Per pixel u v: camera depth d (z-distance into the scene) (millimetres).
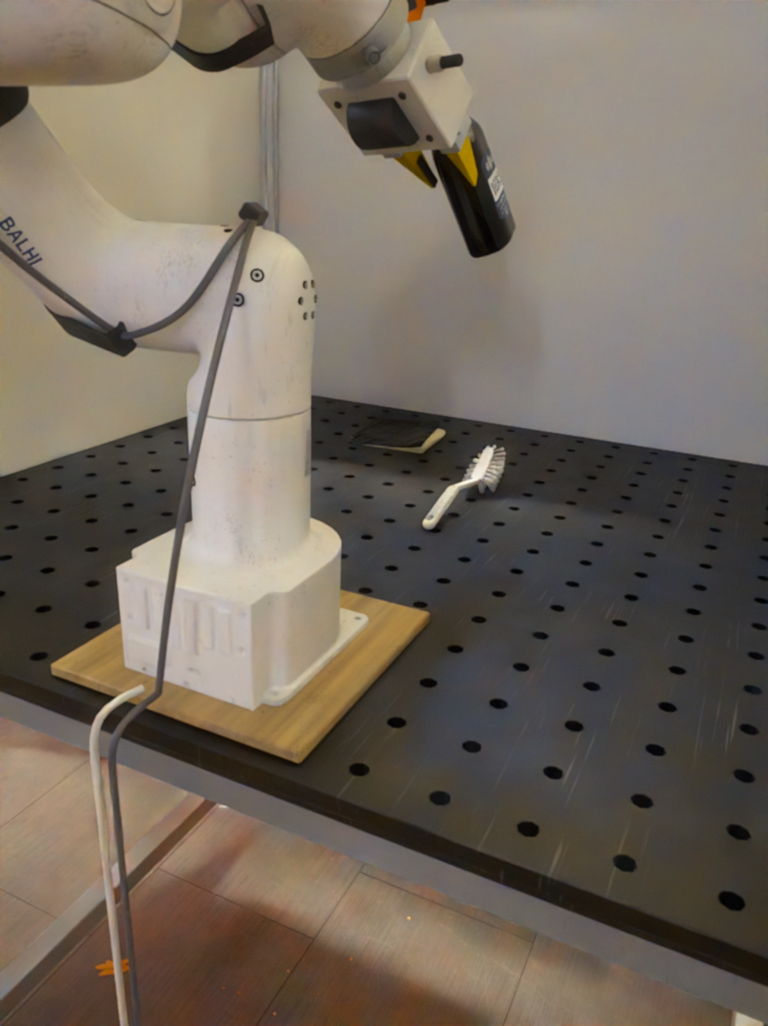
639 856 419
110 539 767
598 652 610
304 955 1335
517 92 1069
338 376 1318
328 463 1011
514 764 484
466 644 613
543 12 1027
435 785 464
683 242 1039
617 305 1098
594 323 1118
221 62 513
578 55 1025
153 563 528
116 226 500
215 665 510
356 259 1241
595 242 1085
